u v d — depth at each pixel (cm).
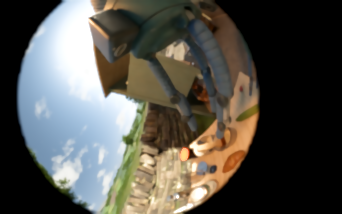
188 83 67.6
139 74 75.2
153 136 111.5
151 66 8.9
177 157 78.0
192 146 39.8
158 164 74.3
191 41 6.8
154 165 74.5
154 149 89.5
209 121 88.5
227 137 12.8
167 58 59.8
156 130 120.5
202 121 108.0
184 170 57.1
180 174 55.1
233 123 12.8
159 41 5.1
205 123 97.6
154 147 92.2
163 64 64.9
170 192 33.5
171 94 9.6
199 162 24.5
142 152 89.0
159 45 5.5
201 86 84.8
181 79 67.7
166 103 84.4
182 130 120.3
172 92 9.5
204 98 85.9
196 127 10.5
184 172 54.3
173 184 43.5
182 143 95.9
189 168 58.4
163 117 149.5
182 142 97.6
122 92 89.3
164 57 60.0
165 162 76.2
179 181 44.9
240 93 10.5
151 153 85.1
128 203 23.7
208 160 18.7
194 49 7.3
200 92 82.1
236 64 29.6
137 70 73.4
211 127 28.9
